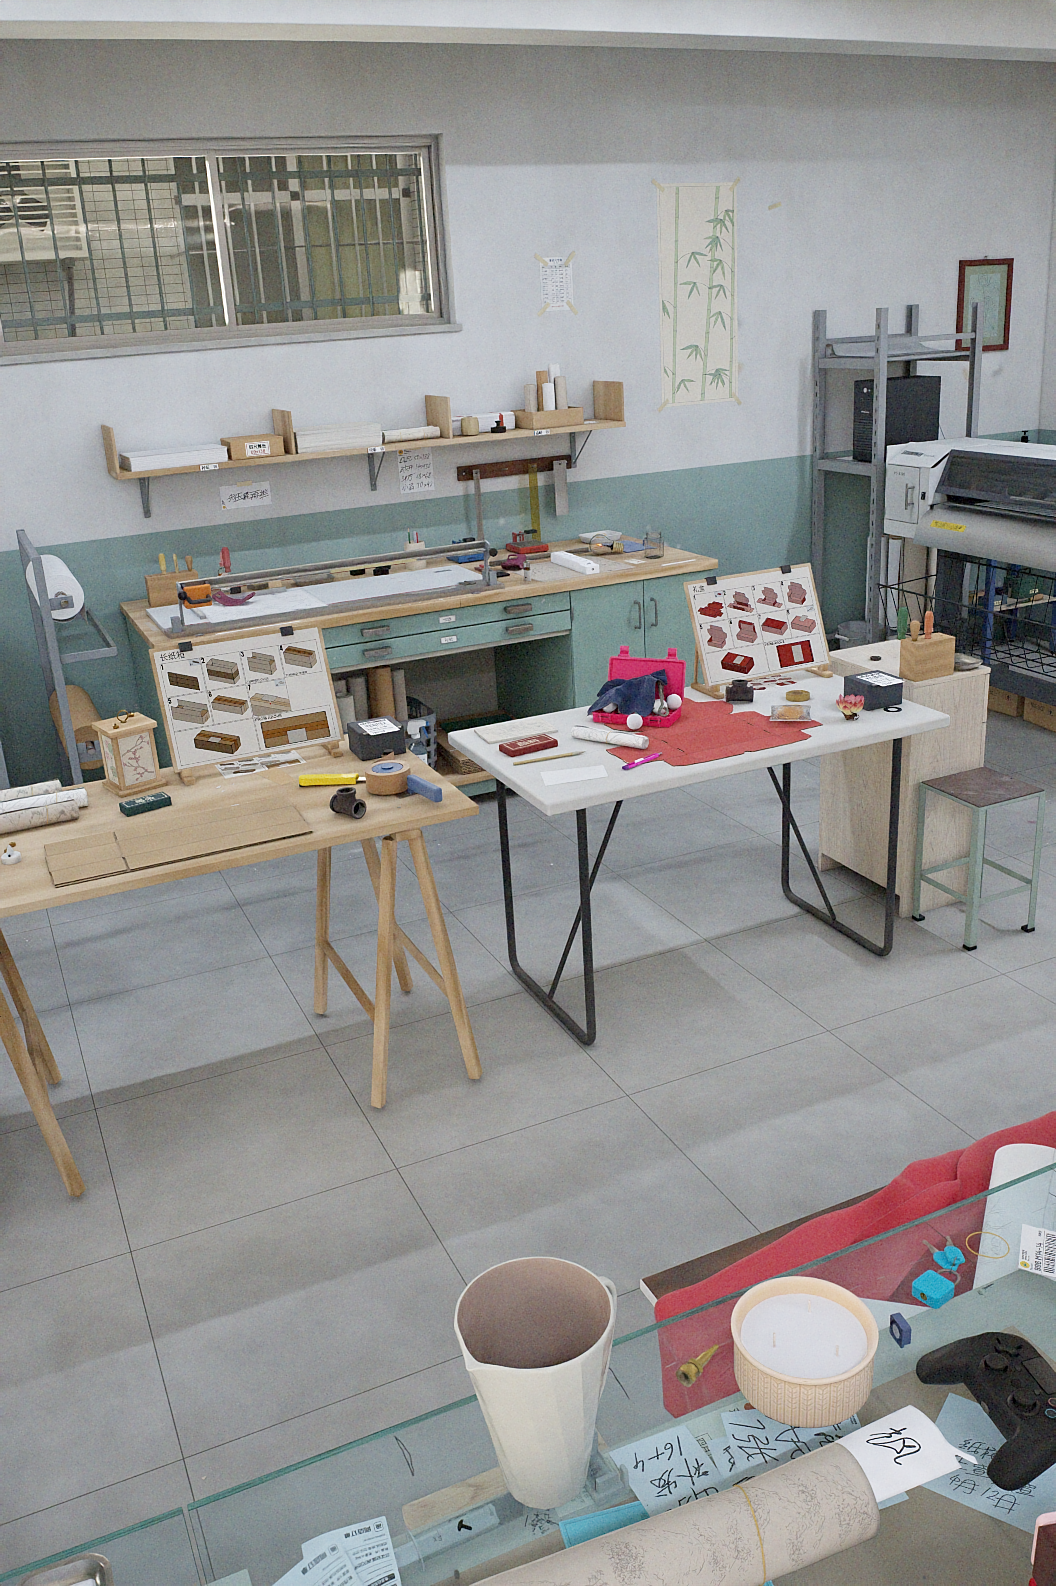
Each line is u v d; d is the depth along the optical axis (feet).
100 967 13.035
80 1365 7.956
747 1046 10.957
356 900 14.191
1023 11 15.976
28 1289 8.630
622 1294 8.283
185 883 14.902
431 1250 8.787
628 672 11.918
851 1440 3.641
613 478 18.831
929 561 20.141
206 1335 8.147
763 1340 4.071
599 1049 11.055
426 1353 7.903
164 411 16.013
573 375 18.103
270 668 10.798
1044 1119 6.764
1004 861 14.129
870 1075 10.435
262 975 12.677
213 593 16.621
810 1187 9.168
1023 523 16.325
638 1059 10.871
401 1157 9.790
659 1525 3.407
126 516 16.201
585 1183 9.368
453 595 15.530
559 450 18.356
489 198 16.876
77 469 15.797
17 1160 10.018
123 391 15.746
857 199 19.114
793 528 20.384
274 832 9.290
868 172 19.054
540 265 17.429
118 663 16.700
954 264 20.162
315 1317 8.247
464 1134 10.020
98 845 9.257
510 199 16.993
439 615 15.409
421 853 9.811
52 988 12.669
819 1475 3.515
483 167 16.722
